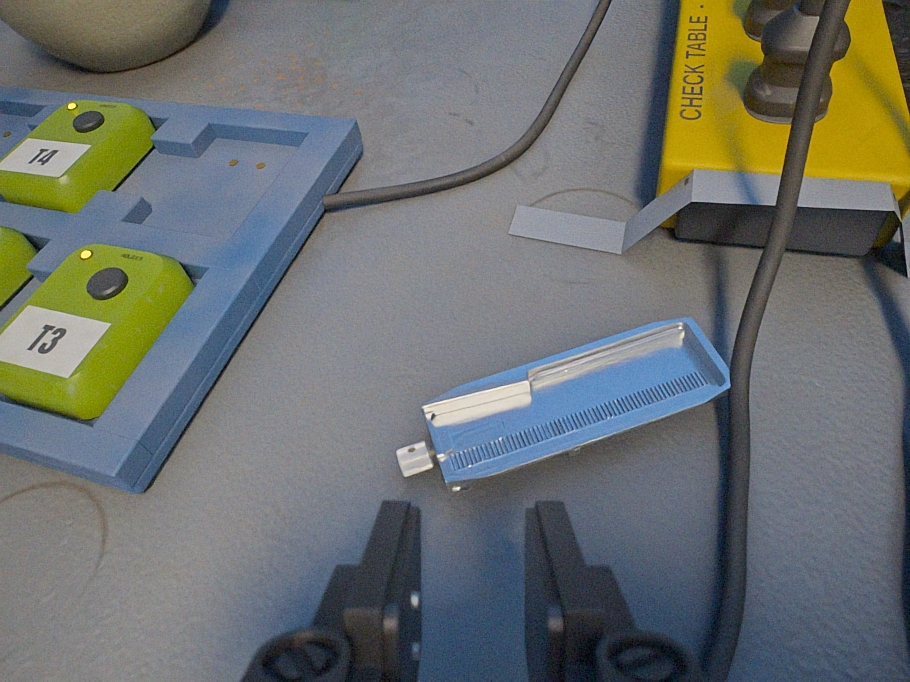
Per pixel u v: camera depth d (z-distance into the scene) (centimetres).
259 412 23.5
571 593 8.6
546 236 27.3
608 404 20.9
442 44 38.7
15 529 21.7
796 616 17.2
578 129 31.8
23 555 21.1
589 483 20.3
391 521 11.0
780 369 22.0
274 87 38.0
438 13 41.3
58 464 21.4
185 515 21.3
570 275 25.9
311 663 7.7
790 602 17.5
